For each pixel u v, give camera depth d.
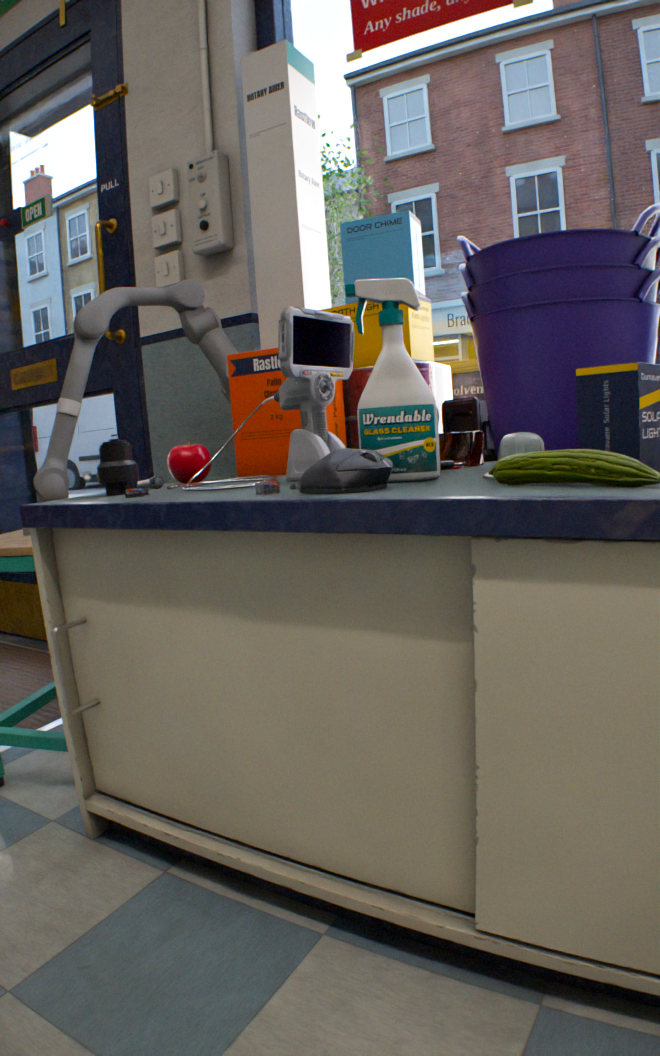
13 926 0.841
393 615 0.702
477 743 0.653
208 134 1.454
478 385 2.101
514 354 0.911
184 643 0.877
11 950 0.793
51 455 1.267
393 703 0.724
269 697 0.817
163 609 0.885
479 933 0.701
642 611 0.546
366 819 0.777
